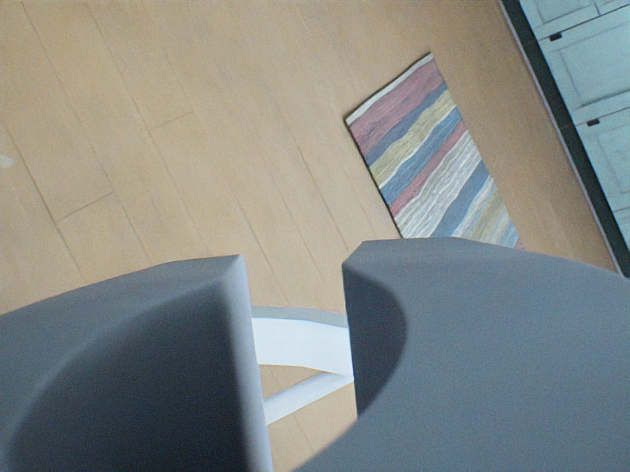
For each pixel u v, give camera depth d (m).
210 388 0.087
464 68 2.869
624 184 3.466
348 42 2.186
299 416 1.484
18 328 0.071
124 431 0.071
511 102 3.182
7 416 0.052
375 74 2.256
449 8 2.958
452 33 2.891
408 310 0.067
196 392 0.084
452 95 2.684
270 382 1.451
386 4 2.489
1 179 1.127
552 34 3.406
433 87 2.557
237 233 1.524
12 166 1.151
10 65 1.210
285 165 1.737
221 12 1.735
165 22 1.563
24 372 0.059
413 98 2.401
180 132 1.489
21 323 0.073
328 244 1.768
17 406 0.053
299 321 0.395
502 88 3.148
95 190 1.268
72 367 0.063
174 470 0.079
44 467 0.055
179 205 1.419
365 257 0.096
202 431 0.085
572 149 3.581
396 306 0.072
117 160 1.331
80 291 0.090
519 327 0.060
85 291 0.089
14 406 0.053
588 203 3.615
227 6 1.762
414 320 0.064
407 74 2.426
